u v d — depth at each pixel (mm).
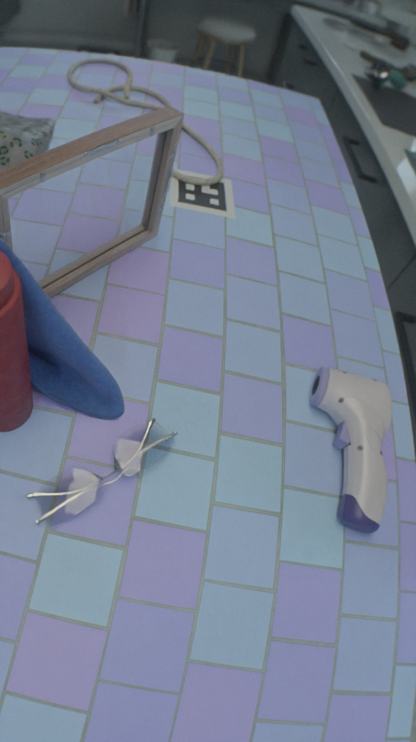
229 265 478
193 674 290
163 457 374
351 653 285
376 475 322
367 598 305
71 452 379
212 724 270
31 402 382
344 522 326
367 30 1033
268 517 345
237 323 439
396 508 339
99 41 2597
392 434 374
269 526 341
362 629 293
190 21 2315
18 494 363
